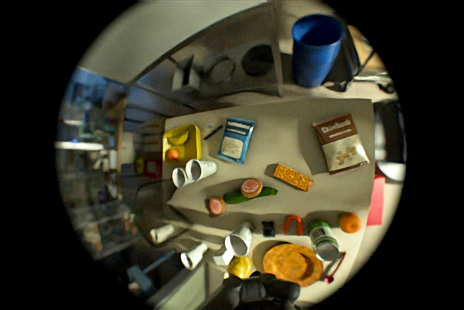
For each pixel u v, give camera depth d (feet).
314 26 1.850
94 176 11.920
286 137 1.186
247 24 4.057
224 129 1.541
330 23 1.560
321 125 0.969
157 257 6.637
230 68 3.343
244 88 3.105
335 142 0.872
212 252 1.565
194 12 1.071
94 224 4.518
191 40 1.519
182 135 1.746
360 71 1.660
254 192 1.135
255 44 2.979
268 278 0.326
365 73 1.772
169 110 6.059
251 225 1.277
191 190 1.781
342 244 0.851
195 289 3.658
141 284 2.856
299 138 1.126
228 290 0.281
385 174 1.521
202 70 3.890
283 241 1.133
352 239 0.811
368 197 0.789
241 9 1.037
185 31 1.350
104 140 4.403
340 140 0.853
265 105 1.300
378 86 2.115
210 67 3.722
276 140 1.233
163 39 1.447
